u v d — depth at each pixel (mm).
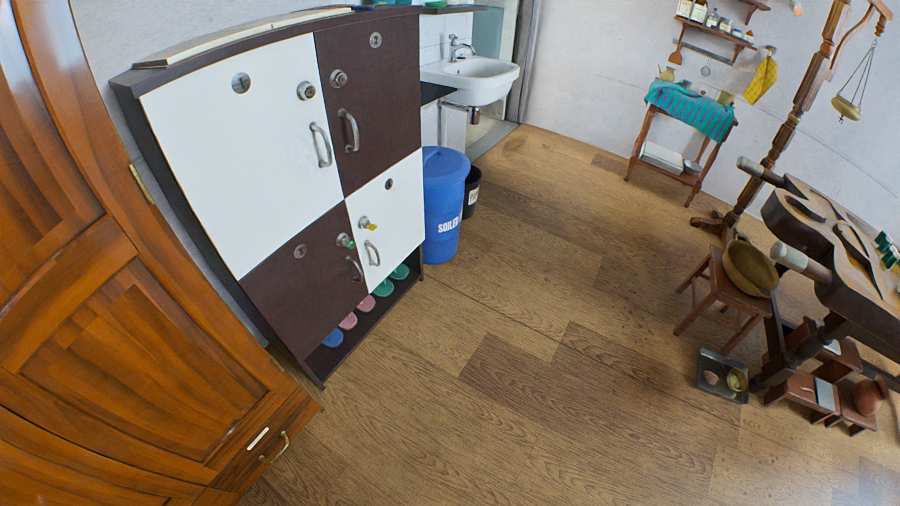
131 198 310
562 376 1206
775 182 1035
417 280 1463
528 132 2710
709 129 1627
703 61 1696
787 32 1187
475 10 1261
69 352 262
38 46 120
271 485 848
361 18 567
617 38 1952
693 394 1122
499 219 1853
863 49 846
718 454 926
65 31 142
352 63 618
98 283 294
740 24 1372
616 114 2347
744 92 1629
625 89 2175
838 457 760
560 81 2428
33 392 199
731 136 1886
